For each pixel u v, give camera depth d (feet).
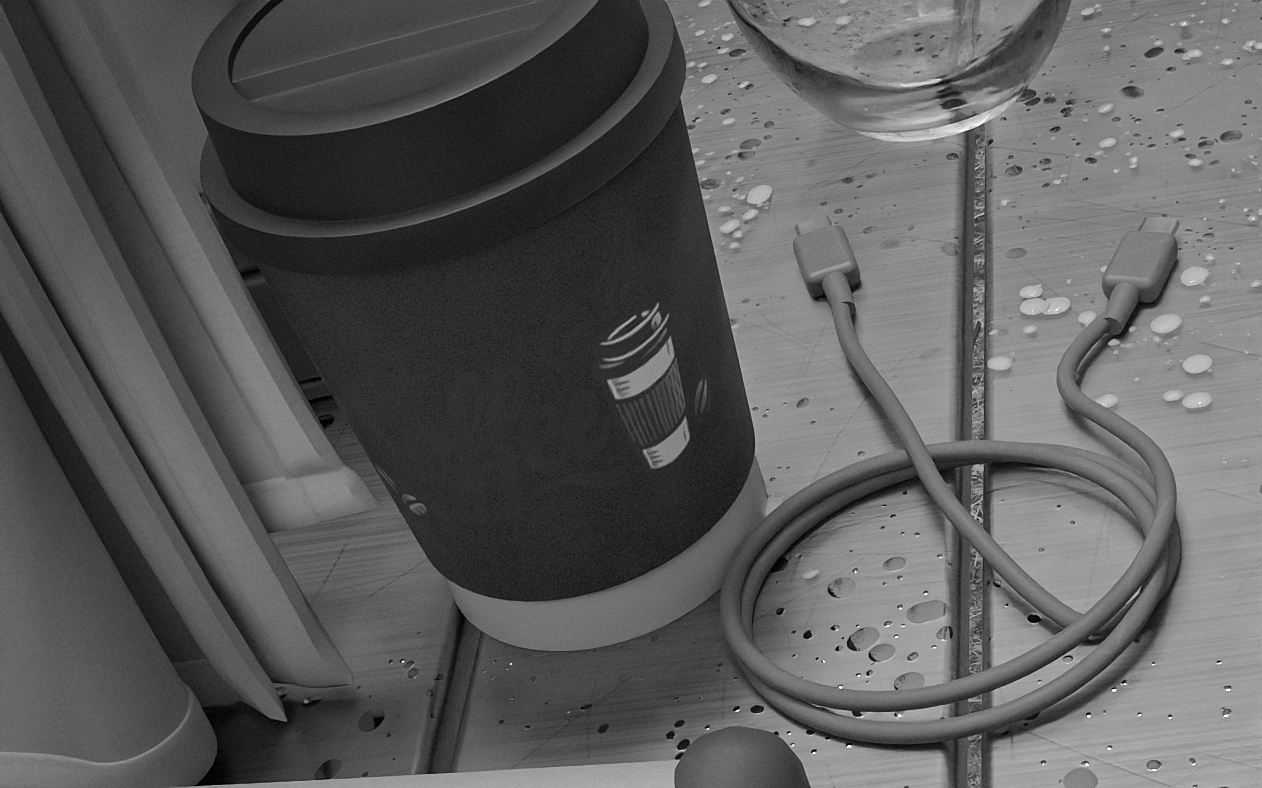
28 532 1.230
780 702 1.331
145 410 1.247
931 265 1.648
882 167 1.760
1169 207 1.643
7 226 1.167
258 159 1.176
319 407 1.673
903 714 1.318
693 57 1.954
